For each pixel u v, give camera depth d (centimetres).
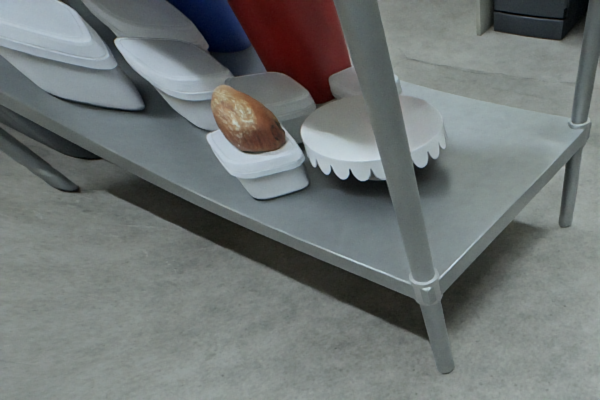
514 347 90.9
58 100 97.8
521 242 114.0
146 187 135.1
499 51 197.5
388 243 73.5
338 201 82.7
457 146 94.2
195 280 110.3
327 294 105.0
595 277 103.4
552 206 123.7
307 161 92.7
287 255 115.8
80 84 96.6
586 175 132.9
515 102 168.5
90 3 103.6
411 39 209.2
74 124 94.0
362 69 43.4
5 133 123.6
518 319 96.1
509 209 78.6
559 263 107.6
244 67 117.7
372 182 86.6
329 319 99.4
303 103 93.3
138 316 102.2
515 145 92.9
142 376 91.0
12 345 96.4
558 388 83.4
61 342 97.1
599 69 178.1
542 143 92.6
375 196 83.2
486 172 86.6
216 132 83.2
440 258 70.1
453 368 87.3
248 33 106.8
